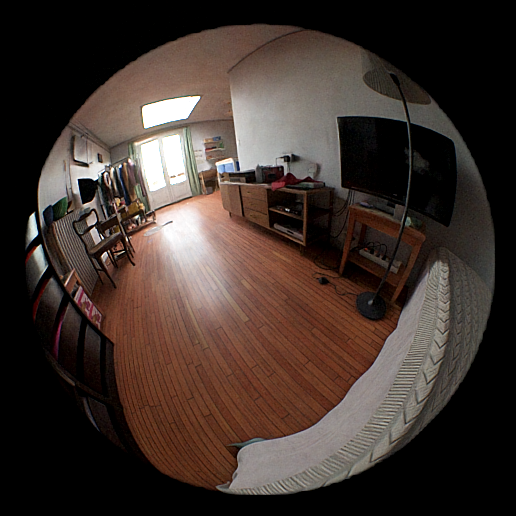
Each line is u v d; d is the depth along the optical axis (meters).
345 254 0.971
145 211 3.681
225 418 0.417
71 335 0.277
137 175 2.244
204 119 3.400
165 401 0.445
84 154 0.876
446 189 0.331
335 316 0.812
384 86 0.208
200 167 4.350
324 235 1.322
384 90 0.233
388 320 0.695
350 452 0.079
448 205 0.359
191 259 1.469
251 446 0.265
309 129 1.025
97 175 1.669
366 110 0.551
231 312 0.925
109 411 0.205
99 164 1.700
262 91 1.078
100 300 1.019
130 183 2.277
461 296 0.219
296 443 0.240
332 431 0.218
